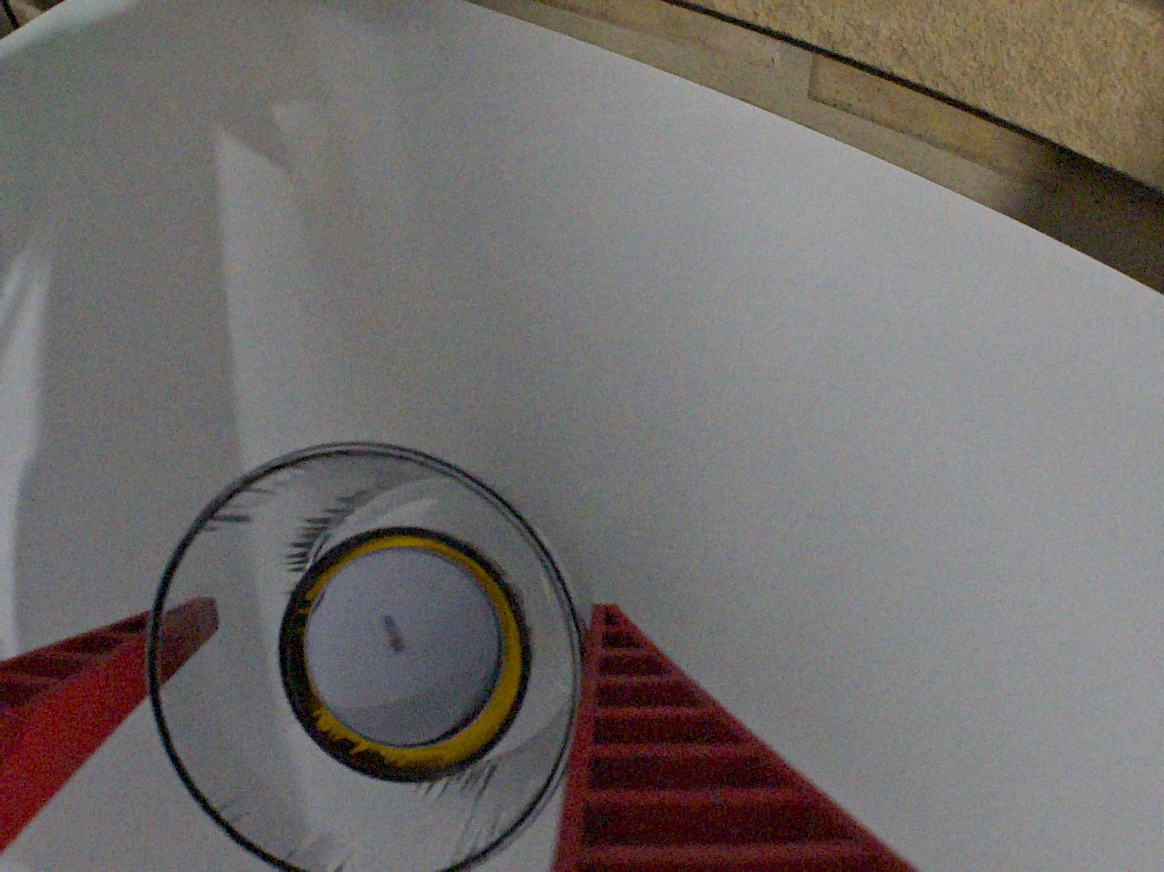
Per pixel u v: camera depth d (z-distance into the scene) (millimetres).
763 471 347
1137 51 370
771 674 299
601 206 442
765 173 451
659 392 372
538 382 379
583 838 86
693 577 322
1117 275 399
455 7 573
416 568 163
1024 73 421
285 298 418
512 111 495
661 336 390
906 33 450
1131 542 317
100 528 348
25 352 411
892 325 387
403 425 370
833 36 482
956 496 335
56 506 355
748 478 345
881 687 293
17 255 456
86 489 360
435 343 395
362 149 483
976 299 393
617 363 382
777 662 301
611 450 357
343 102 513
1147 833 254
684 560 327
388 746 160
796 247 418
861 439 353
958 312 389
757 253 417
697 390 371
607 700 120
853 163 453
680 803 87
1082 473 337
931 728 283
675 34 615
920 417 357
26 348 412
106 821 277
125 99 542
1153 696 281
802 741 285
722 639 308
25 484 363
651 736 109
